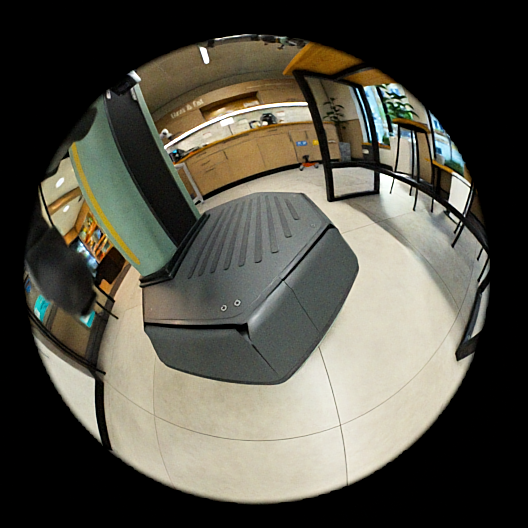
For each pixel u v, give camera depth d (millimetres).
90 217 1691
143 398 236
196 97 907
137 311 618
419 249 291
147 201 166
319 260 149
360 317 281
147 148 139
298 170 1770
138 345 433
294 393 218
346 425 109
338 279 162
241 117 1469
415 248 305
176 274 212
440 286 161
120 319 636
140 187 148
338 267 165
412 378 92
